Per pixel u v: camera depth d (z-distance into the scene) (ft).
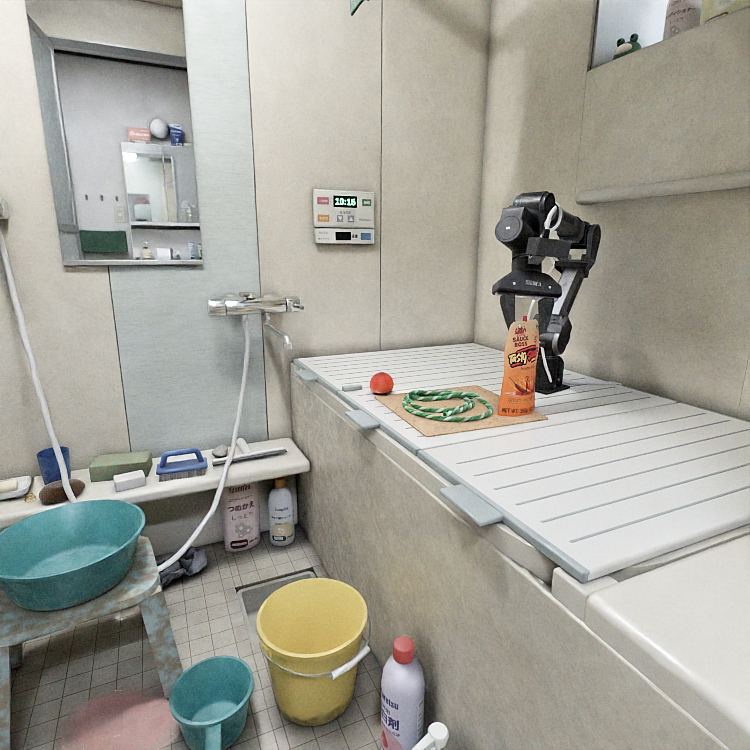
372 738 3.078
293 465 4.656
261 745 3.035
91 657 3.683
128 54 4.021
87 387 4.445
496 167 5.393
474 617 2.358
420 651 2.937
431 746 2.358
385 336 5.569
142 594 3.181
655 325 3.871
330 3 4.577
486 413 3.297
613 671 1.621
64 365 4.334
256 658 3.673
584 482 2.420
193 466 4.362
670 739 1.453
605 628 1.643
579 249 4.473
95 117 4.022
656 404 3.636
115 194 4.194
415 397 3.585
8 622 2.914
